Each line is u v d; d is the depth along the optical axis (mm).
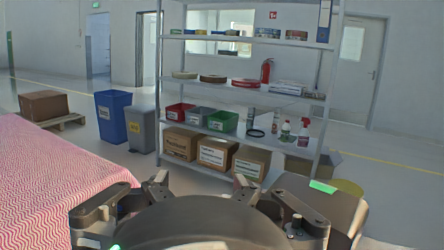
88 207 114
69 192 608
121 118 2782
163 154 2383
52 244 537
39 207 527
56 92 3336
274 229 74
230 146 2088
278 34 1655
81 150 863
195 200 77
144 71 6697
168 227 60
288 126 1764
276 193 159
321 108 4602
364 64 4023
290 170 2425
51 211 533
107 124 2783
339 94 4373
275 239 64
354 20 3912
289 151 1721
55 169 718
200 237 54
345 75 4237
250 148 2173
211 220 63
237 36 1699
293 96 1622
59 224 555
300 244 110
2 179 615
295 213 130
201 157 2180
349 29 7407
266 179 2043
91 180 680
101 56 8689
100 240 103
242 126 2195
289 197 152
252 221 69
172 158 2314
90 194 638
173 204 75
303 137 1745
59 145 892
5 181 609
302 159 2662
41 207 527
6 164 700
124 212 152
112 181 710
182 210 69
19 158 753
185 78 2064
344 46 7629
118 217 146
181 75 2054
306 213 127
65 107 3330
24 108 3074
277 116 1993
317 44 1455
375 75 3973
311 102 1564
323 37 1447
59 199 570
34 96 3027
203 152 2155
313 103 1559
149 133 2608
